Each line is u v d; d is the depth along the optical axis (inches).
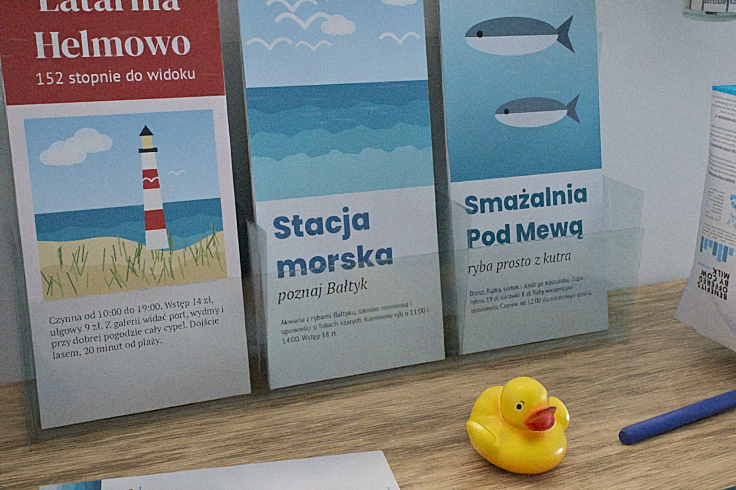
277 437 17.52
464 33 20.04
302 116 18.72
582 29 21.18
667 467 16.96
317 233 19.03
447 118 20.03
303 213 18.88
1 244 18.43
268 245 18.65
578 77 21.23
